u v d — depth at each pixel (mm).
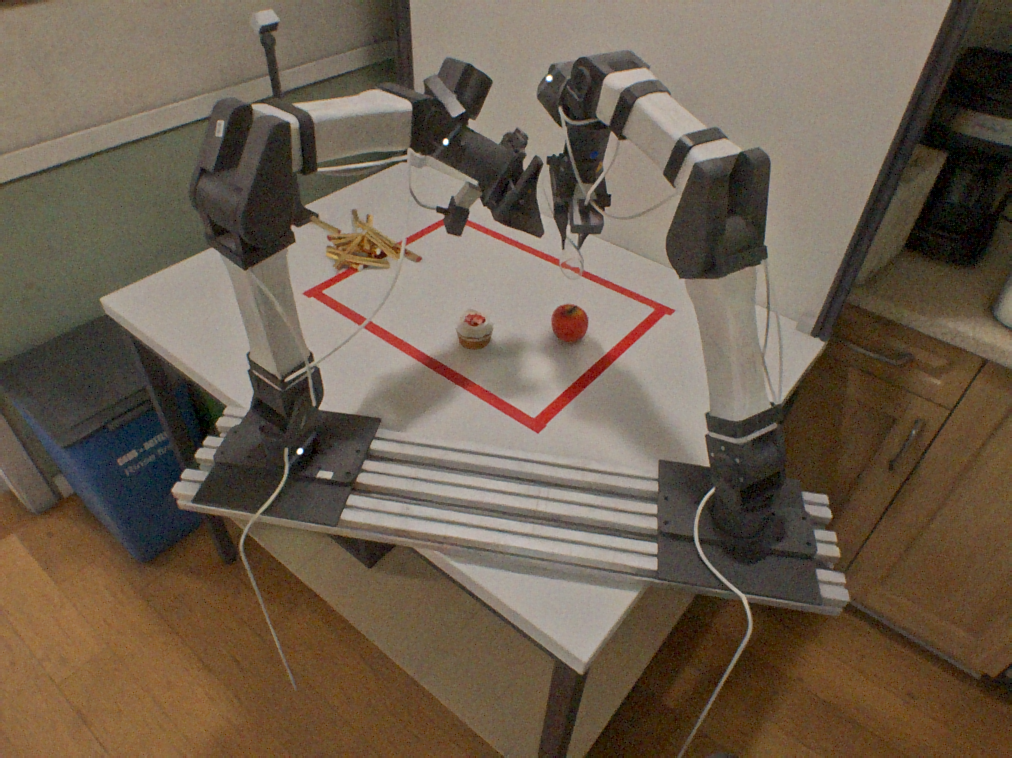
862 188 1120
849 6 1001
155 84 1684
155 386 1416
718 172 695
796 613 1823
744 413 791
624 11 1216
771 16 1073
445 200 1611
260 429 903
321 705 1601
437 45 1519
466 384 1152
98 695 1596
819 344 1269
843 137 1098
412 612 1534
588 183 952
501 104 1493
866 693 1671
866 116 1062
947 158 1333
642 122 777
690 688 1665
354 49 2090
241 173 668
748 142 1199
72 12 1480
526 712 1384
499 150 925
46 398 1569
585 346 1237
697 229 724
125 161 1711
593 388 1157
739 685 1675
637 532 927
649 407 1129
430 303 1314
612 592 878
